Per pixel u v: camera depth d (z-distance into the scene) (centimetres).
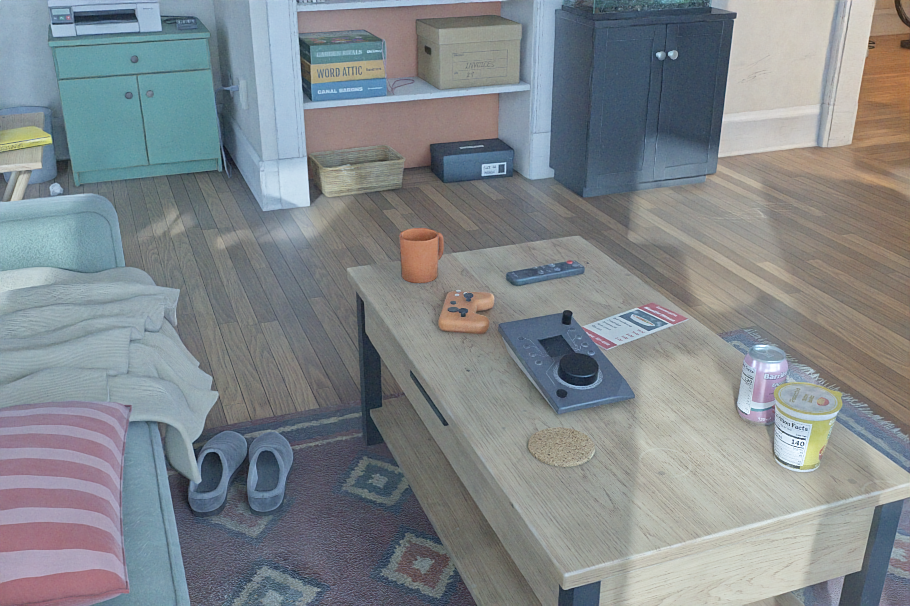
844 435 146.9
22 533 108.2
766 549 132.8
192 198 387.4
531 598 162.8
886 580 180.9
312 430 228.7
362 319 208.9
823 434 134.8
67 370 153.5
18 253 194.8
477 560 171.6
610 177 382.3
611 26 355.8
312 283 309.5
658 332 178.9
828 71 443.3
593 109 367.4
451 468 197.6
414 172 419.0
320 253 333.1
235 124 420.5
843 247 337.4
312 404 240.8
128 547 125.1
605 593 124.8
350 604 175.3
